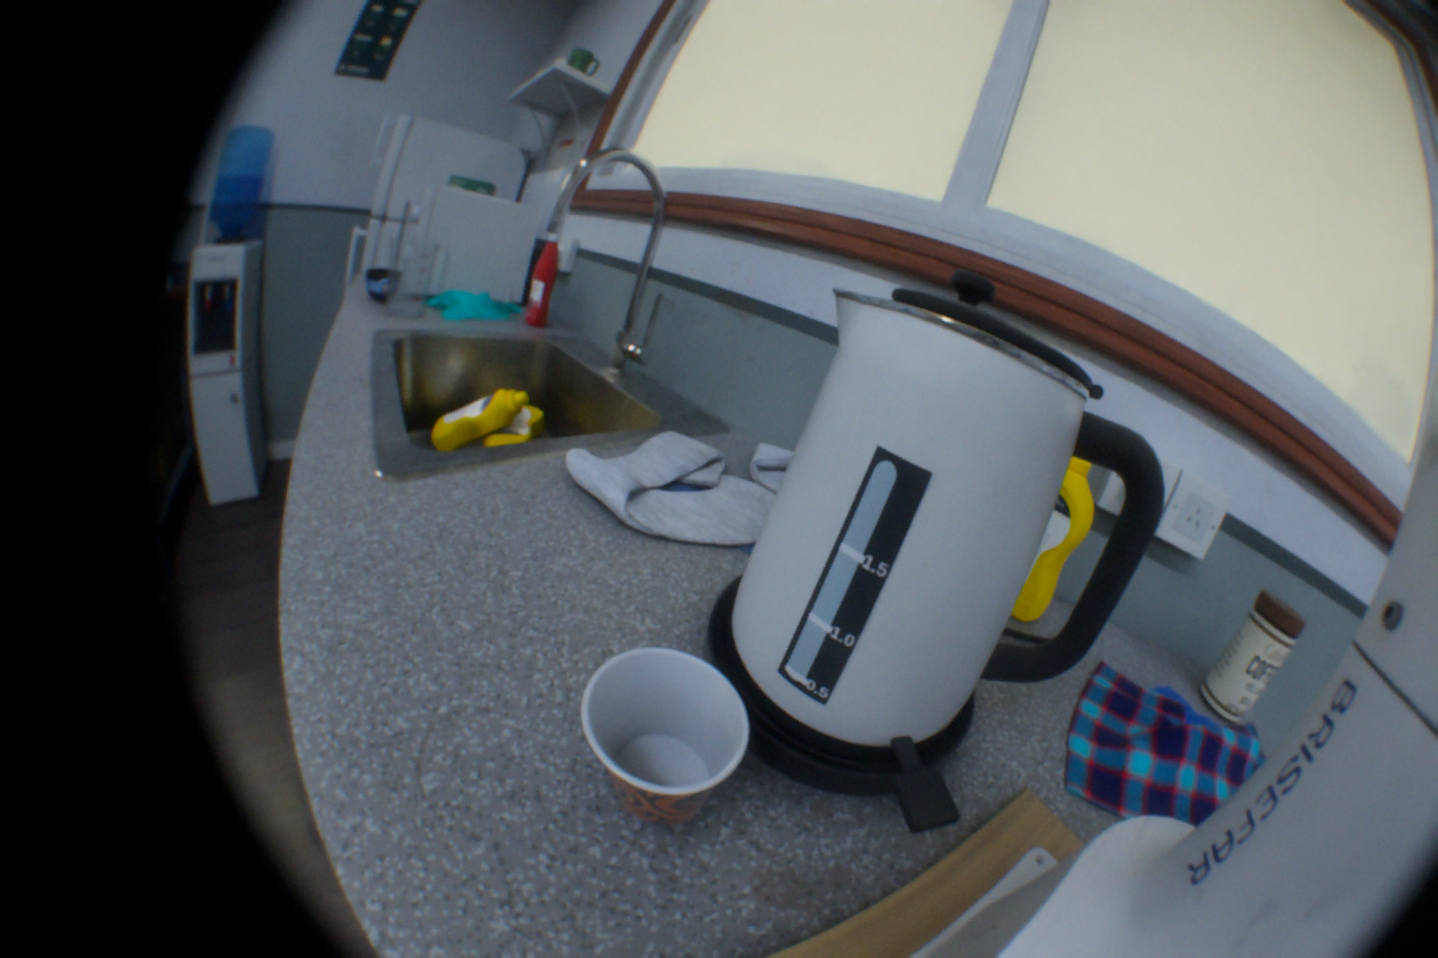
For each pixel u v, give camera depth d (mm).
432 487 197
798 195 567
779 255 587
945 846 136
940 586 145
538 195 940
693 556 296
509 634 151
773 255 592
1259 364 338
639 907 70
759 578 185
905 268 496
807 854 119
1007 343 133
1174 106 342
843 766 155
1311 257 285
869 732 156
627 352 605
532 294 699
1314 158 239
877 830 140
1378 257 206
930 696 158
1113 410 429
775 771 157
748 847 114
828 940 77
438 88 655
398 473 177
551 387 664
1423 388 178
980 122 460
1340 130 186
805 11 581
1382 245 195
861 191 577
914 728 161
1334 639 272
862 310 175
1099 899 55
